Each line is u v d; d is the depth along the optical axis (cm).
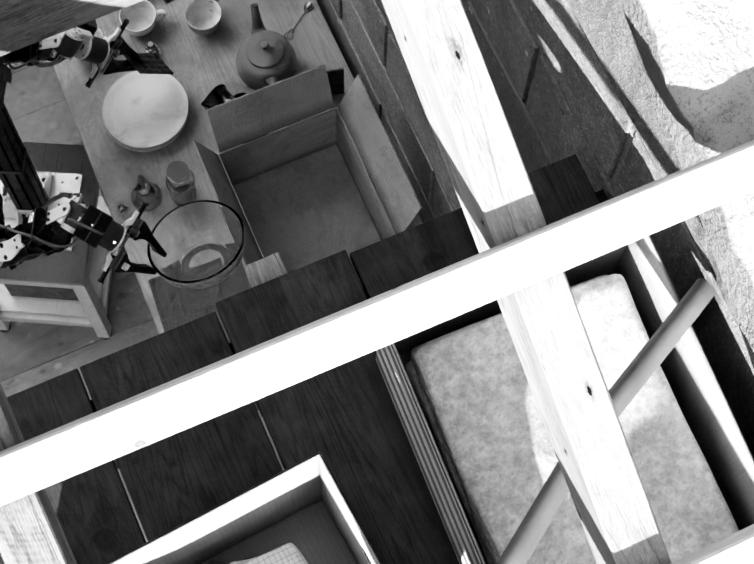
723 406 190.3
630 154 206.2
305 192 351.3
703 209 136.9
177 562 193.2
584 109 217.1
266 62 348.2
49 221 295.7
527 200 136.8
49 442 127.8
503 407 195.8
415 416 192.4
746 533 139.9
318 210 350.0
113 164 353.1
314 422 208.2
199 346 211.2
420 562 202.5
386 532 203.7
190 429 207.5
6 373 415.7
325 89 332.2
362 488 205.5
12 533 130.3
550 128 235.9
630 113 199.6
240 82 360.2
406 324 132.6
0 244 302.3
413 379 205.7
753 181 137.6
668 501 192.4
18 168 346.9
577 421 138.5
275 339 131.9
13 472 127.4
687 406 204.7
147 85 356.6
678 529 191.1
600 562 145.8
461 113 135.4
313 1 367.3
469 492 192.9
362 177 339.5
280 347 130.8
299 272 214.8
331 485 181.9
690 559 139.3
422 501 205.1
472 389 196.4
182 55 362.1
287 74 351.9
